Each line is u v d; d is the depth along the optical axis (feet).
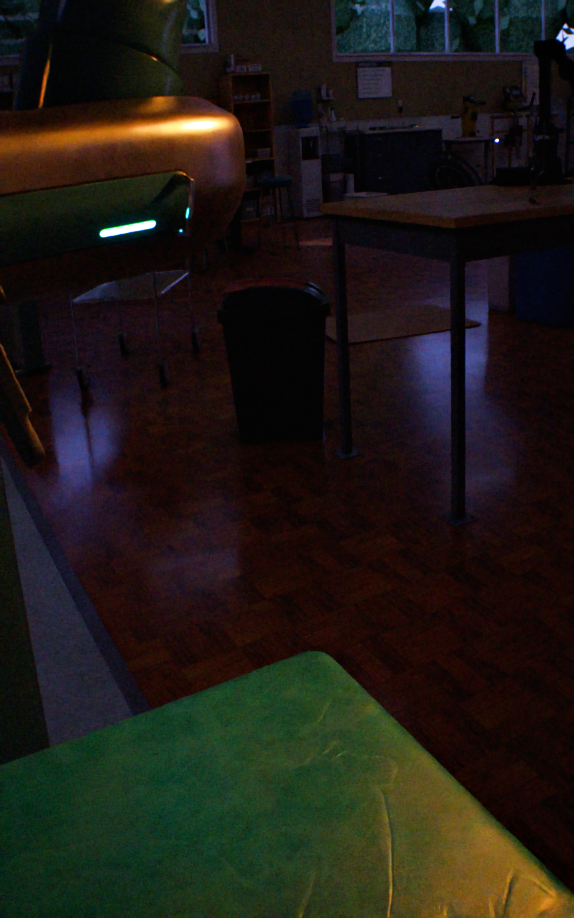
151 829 1.246
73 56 2.140
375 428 10.696
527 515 8.114
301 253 25.641
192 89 32.371
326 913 1.088
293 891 1.125
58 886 1.149
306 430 10.498
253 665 6.183
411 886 1.120
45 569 7.792
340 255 9.243
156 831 1.242
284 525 8.314
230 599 7.080
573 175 41.163
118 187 1.955
